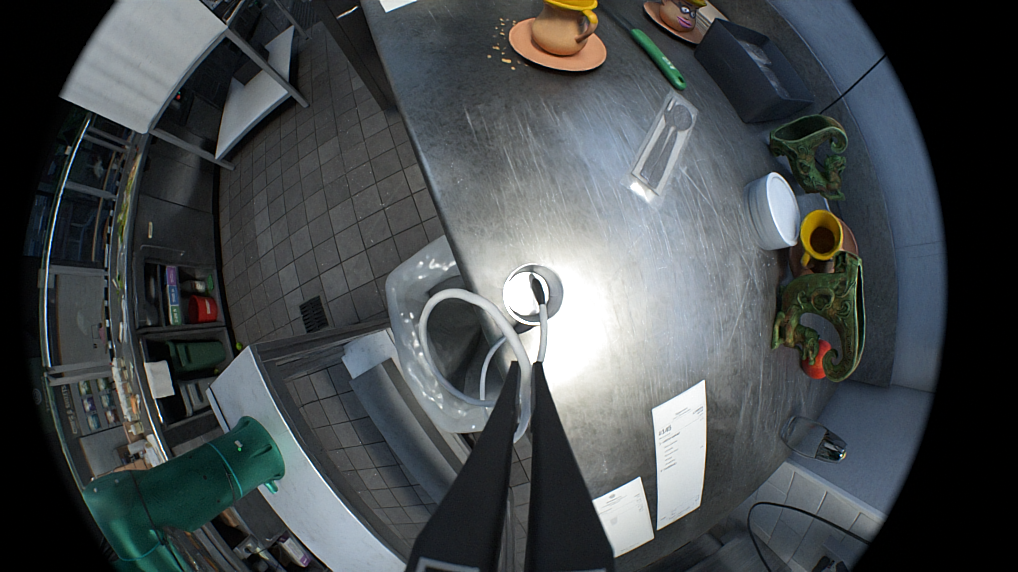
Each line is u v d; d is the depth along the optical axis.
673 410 0.223
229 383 0.363
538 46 0.241
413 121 0.253
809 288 0.147
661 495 0.217
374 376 0.912
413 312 0.477
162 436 0.424
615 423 0.228
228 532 0.529
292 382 1.209
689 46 0.229
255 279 1.248
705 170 0.227
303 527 0.344
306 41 1.329
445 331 0.623
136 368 0.413
